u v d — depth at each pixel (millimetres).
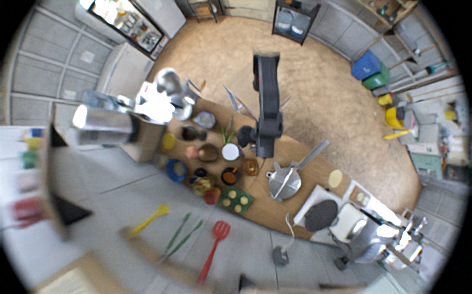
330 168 554
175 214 490
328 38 881
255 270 330
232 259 367
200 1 842
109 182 387
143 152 649
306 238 618
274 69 249
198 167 674
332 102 1187
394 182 836
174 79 481
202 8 1041
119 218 281
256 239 541
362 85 958
